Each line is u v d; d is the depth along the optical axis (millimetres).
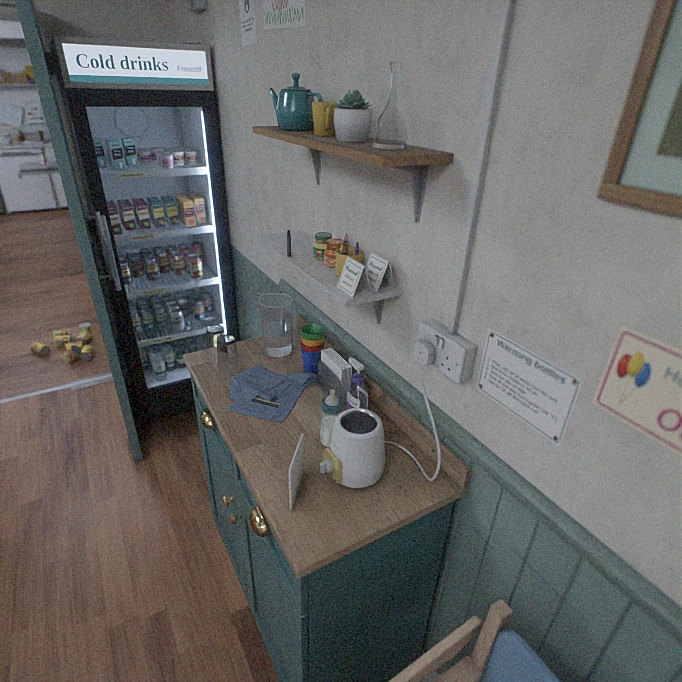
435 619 1384
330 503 1038
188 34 2176
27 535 1969
